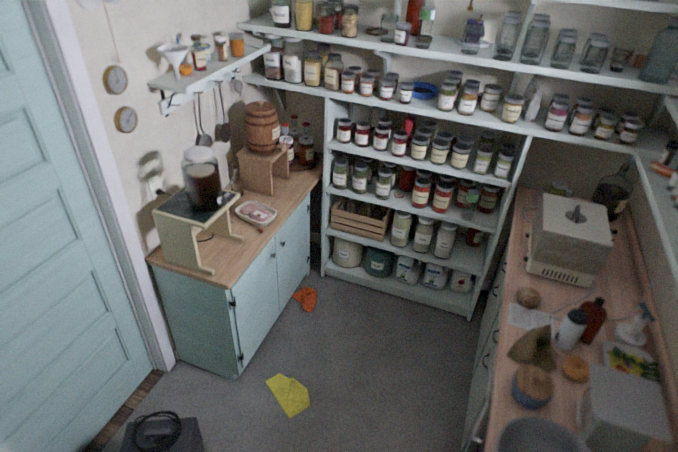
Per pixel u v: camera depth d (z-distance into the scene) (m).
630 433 1.263
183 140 2.142
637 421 1.242
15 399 1.706
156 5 1.770
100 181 1.734
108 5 1.564
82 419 2.079
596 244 1.912
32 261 1.627
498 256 2.959
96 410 2.155
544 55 2.099
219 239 2.222
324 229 2.915
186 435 1.933
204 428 2.264
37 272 1.652
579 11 2.041
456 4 2.207
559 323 1.770
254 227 2.311
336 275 3.167
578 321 1.567
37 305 1.688
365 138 2.481
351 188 2.728
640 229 2.161
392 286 2.978
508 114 2.105
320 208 3.202
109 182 1.752
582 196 2.524
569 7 2.046
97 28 1.546
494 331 1.880
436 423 2.338
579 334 1.601
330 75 2.334
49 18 1.372
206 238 2.224
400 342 2.749
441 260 2.728
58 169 1.626
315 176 2.746
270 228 2.310
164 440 1.911
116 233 1.899
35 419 1.825
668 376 1.540
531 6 1.925
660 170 1.777
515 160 2.431
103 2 1.543
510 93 2.282
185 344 2.450
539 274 1.968
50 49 1.436
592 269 1.902
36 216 1.597
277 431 2.268
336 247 3.057
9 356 1.638
